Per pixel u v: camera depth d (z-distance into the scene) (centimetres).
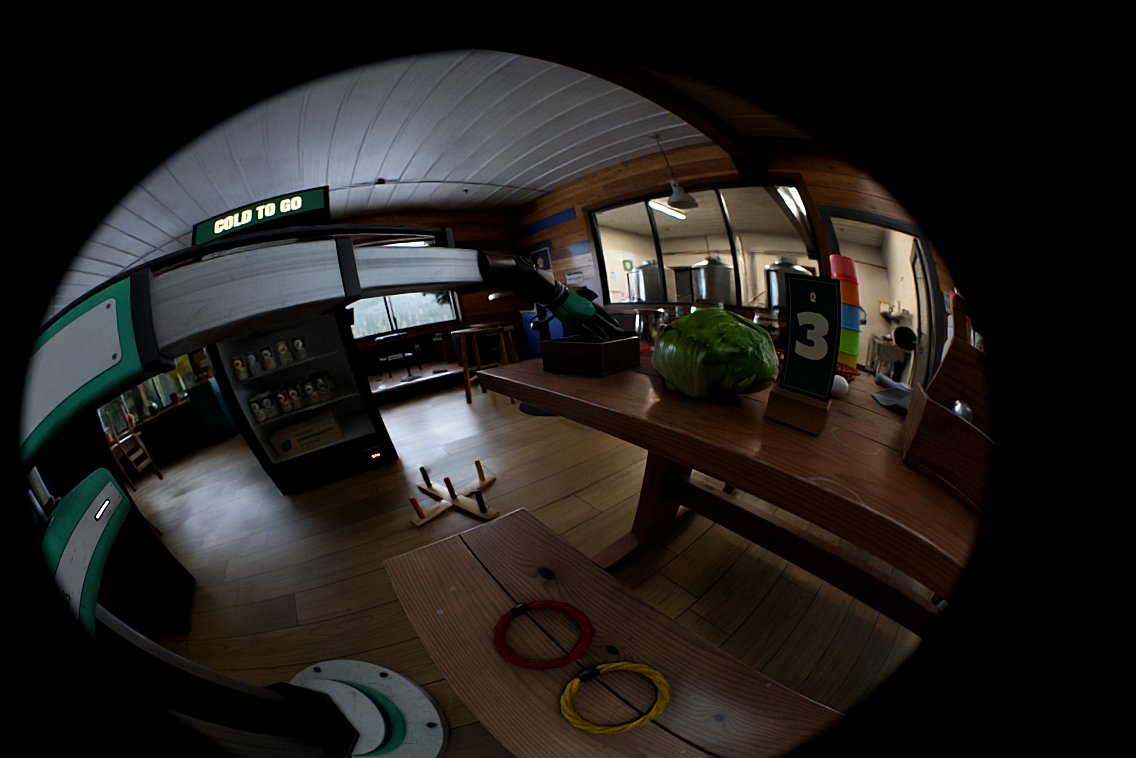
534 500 121.7
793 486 15.4
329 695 31.3
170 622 33.9
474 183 225.1
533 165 185.1
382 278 22.7
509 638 30.3
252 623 57.7
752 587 59.0
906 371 117.5
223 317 12.9
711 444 21.6
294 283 16.2
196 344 13.5
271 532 110.3
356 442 148.2
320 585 81.4
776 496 17.0
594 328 54.3
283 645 52.2
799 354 19.2
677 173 132.0
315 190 70.4
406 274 24.4
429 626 32.8
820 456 16.1
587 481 129.5
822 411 17.6
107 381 6.0
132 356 7.4
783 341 130.0
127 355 7.0
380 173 156.7
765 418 24.1
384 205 250.1
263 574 83.2
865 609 25.5
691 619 56.4
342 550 100.0
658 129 73.8
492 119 83.7
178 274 8.1
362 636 61.8
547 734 14.4
